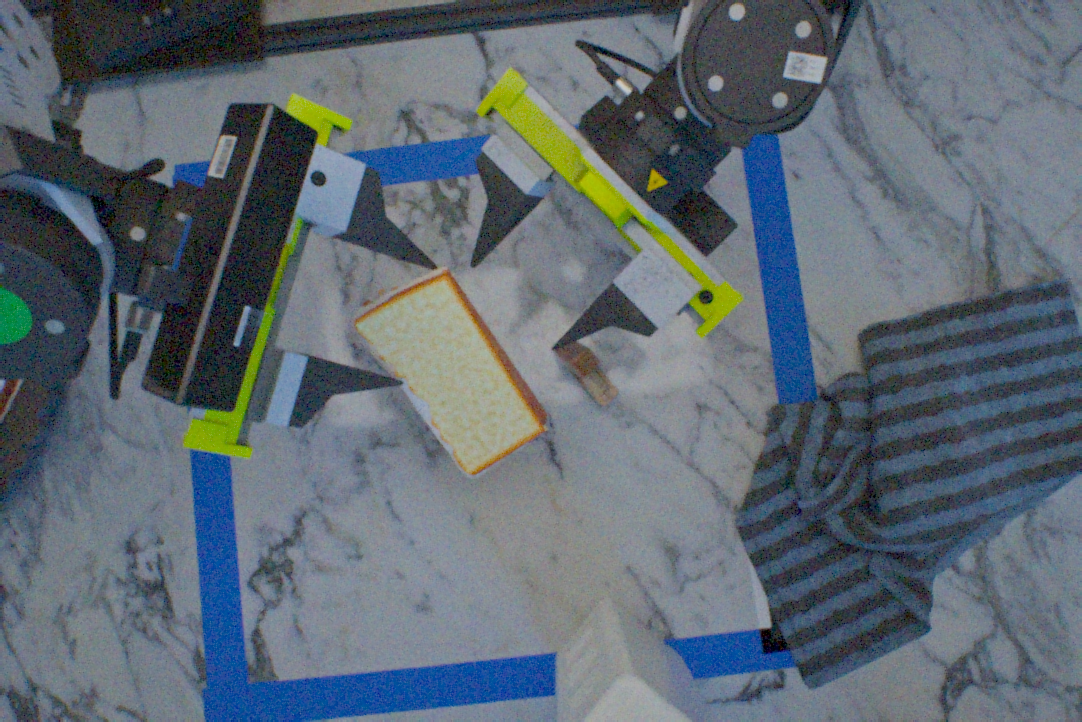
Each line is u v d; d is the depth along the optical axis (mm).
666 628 553
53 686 547
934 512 512
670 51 598
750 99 280
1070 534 560
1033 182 588
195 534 559
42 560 556
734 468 565
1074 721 547
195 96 593
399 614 553
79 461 564
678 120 340
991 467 531
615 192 354
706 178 360
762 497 552
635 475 564
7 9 258
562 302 577
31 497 561
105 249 269
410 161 588
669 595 555
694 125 340
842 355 574
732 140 286
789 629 547
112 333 326
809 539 555
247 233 261
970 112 594
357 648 551
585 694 407
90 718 545
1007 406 557
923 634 542
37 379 253
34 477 563
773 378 572
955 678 550
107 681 548
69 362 253
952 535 519
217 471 563
